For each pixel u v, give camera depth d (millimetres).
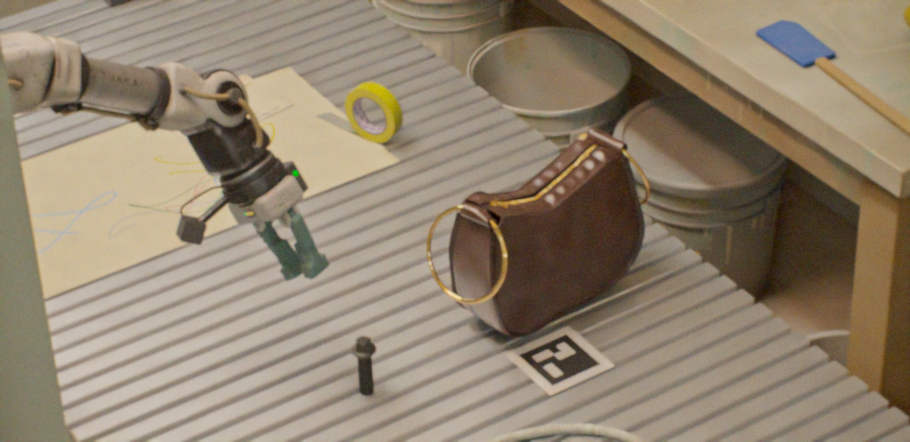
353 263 2569
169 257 2591
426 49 2956
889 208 2425
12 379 1441
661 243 2582
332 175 2718
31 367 1445
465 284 2404
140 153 2772
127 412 2364
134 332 2477
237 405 2368
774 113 2493
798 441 2292
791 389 2360
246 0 3079
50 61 2090
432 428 2341
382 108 2736
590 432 2305
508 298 2382
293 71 2920
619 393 2364
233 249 2600
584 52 3441
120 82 2162
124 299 2527
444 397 2376
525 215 2366
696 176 3093
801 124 2457
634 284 2519
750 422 2327
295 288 2534
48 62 2088
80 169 2747
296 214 2282
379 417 2344
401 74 2906
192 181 2718
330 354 2434
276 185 2273
